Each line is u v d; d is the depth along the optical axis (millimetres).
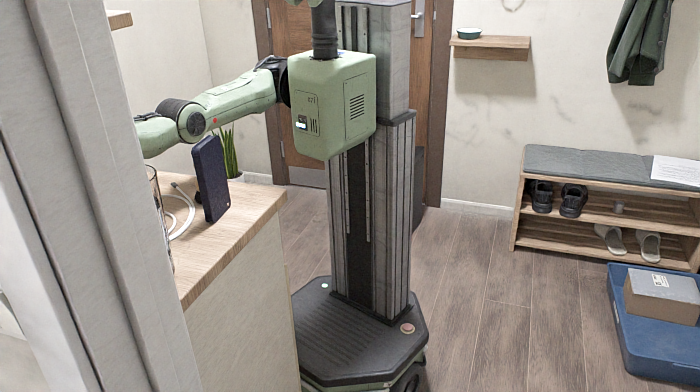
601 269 2272
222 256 944
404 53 1276
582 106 2309
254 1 2588
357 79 1197
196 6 2701
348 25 1282
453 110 2523
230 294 1002
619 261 2320
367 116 1272
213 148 1012
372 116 1292
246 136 3033
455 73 2432
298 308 1736
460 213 2744
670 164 2183
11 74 357
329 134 1218
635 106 2234
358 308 1717
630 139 2307
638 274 2023
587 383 1723
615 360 1808
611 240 2349
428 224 2656
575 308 2053
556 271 2270
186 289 857
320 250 2477
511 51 2284
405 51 1277
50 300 422
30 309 439
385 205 1448
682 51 2076
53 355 465
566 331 1941
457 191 2731
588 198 2374
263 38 2670
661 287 1946
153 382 548
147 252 519
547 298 2112
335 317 1689
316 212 2805
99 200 434
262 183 3143
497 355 1846
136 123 980
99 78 430
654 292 1936
